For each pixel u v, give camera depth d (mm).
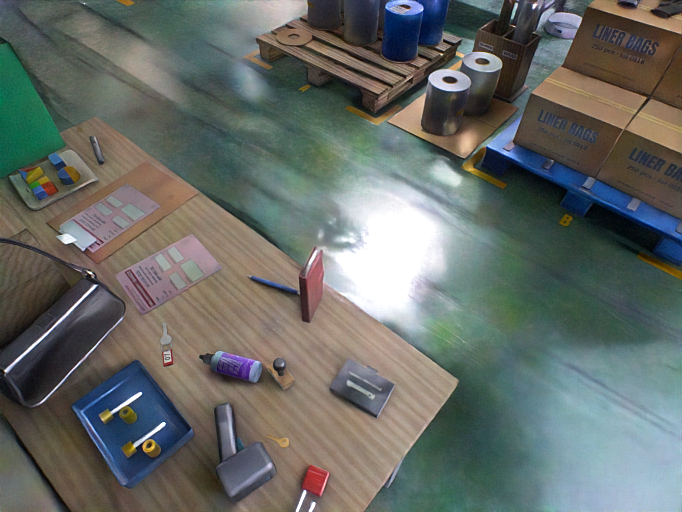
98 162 1327
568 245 2219
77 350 919
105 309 954
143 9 3784
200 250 1138
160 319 1010
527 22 2719
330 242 2199
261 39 3191
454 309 1970
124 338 979
